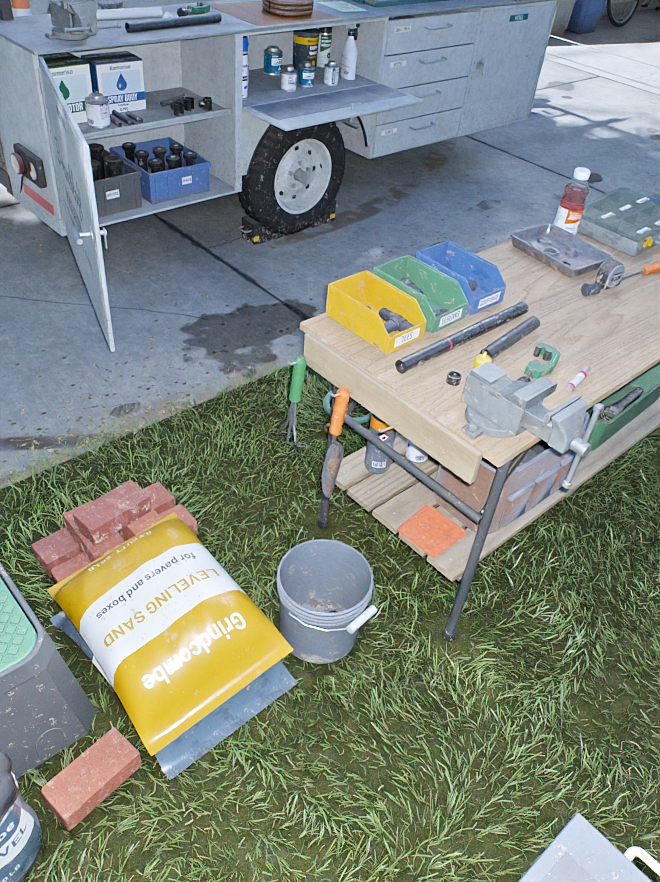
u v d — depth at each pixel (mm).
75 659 1859
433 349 1664
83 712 1705
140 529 2053
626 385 2510
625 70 6981
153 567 1751
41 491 2284
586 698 1903
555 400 1608
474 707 1857
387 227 3930
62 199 2694
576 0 7850
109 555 1833
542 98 6029
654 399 2414
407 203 4192
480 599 2115
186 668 1621
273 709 1801
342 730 1781
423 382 1616
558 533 2284
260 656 1704
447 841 1609
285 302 3261
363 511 2338
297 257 3587
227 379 2799
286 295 3306
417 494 2030
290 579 1950
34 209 2948
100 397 2651
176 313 3116
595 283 2022
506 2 3775
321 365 1728
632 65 7156
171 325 3044
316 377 2857
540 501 2003
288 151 3420
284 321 3142
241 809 1623
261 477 2401
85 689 1804
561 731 1828
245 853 1556
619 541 2335
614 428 2244
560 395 1623
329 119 3046
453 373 1630
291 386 1770
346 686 1845
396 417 1597
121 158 2962
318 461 2496
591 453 2228
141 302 3158
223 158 3286
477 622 2053
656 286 2056
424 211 4128
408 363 1618
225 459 2461
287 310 3211
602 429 2159
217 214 3872
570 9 7650
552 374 1683
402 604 2078
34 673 1535
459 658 1950
